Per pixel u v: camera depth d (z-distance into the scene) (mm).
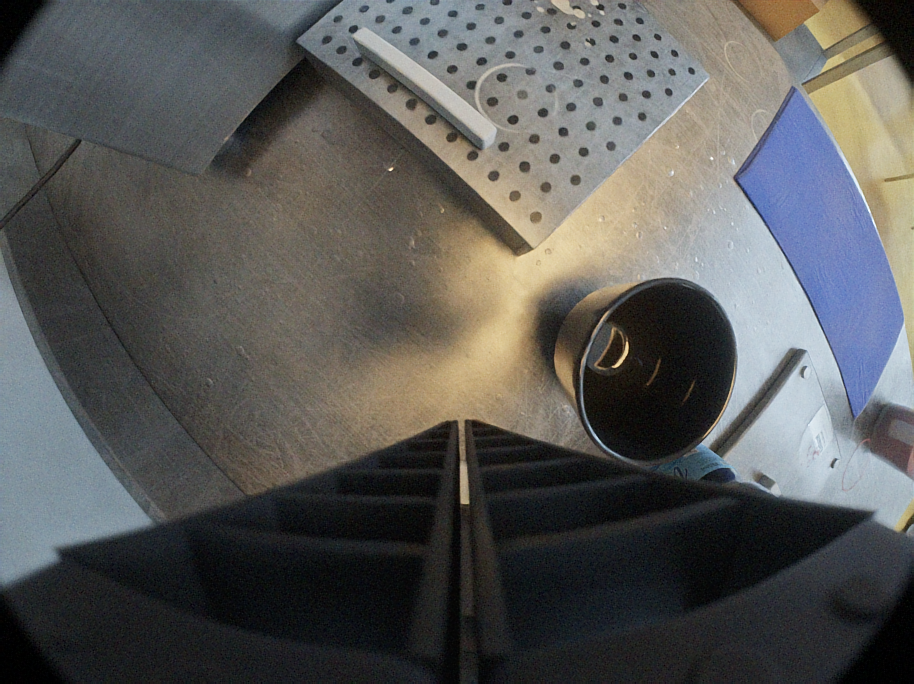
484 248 224
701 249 217
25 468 133
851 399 225
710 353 155
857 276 207
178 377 246
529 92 162
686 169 209
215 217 226
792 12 492
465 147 168
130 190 224
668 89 156
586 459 54
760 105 194
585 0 149
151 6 77
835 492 244
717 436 237
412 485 54
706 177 209
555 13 152
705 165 208
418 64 161
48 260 200
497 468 54
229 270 232
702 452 176
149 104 121
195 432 253
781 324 222
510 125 165
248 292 234
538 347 232
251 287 233
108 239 231
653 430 169
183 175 222
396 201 222
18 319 186
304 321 235
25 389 166
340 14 156
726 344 141
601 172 167
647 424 177
